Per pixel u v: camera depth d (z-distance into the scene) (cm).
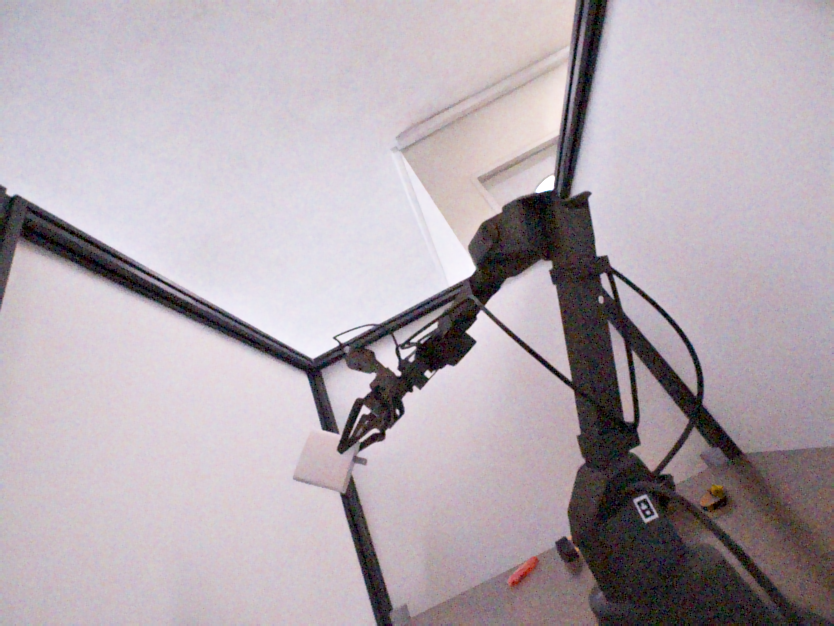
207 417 68.6
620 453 30.3
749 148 49.2
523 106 167.9
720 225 59.9
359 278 255.2
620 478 30.0
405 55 145.9
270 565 65.0
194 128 135.5
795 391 61.6
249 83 131.1
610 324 108.2
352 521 98.6
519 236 30.6
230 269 199.3
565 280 30.2
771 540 41.7
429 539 95.6
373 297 282.6
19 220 47.6
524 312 116.6
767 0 39.2
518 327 114.9
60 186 131.9
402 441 108.5
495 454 100.6
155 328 67.2
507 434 102.1
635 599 26.7
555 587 62.0
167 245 170.9
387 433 110.6
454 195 154.8
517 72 173.5
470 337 52.7
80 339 52.0
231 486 65.7
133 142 130.7
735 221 56.9
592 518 28.4
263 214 179.5
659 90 58.1
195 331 77.9
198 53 117.9
